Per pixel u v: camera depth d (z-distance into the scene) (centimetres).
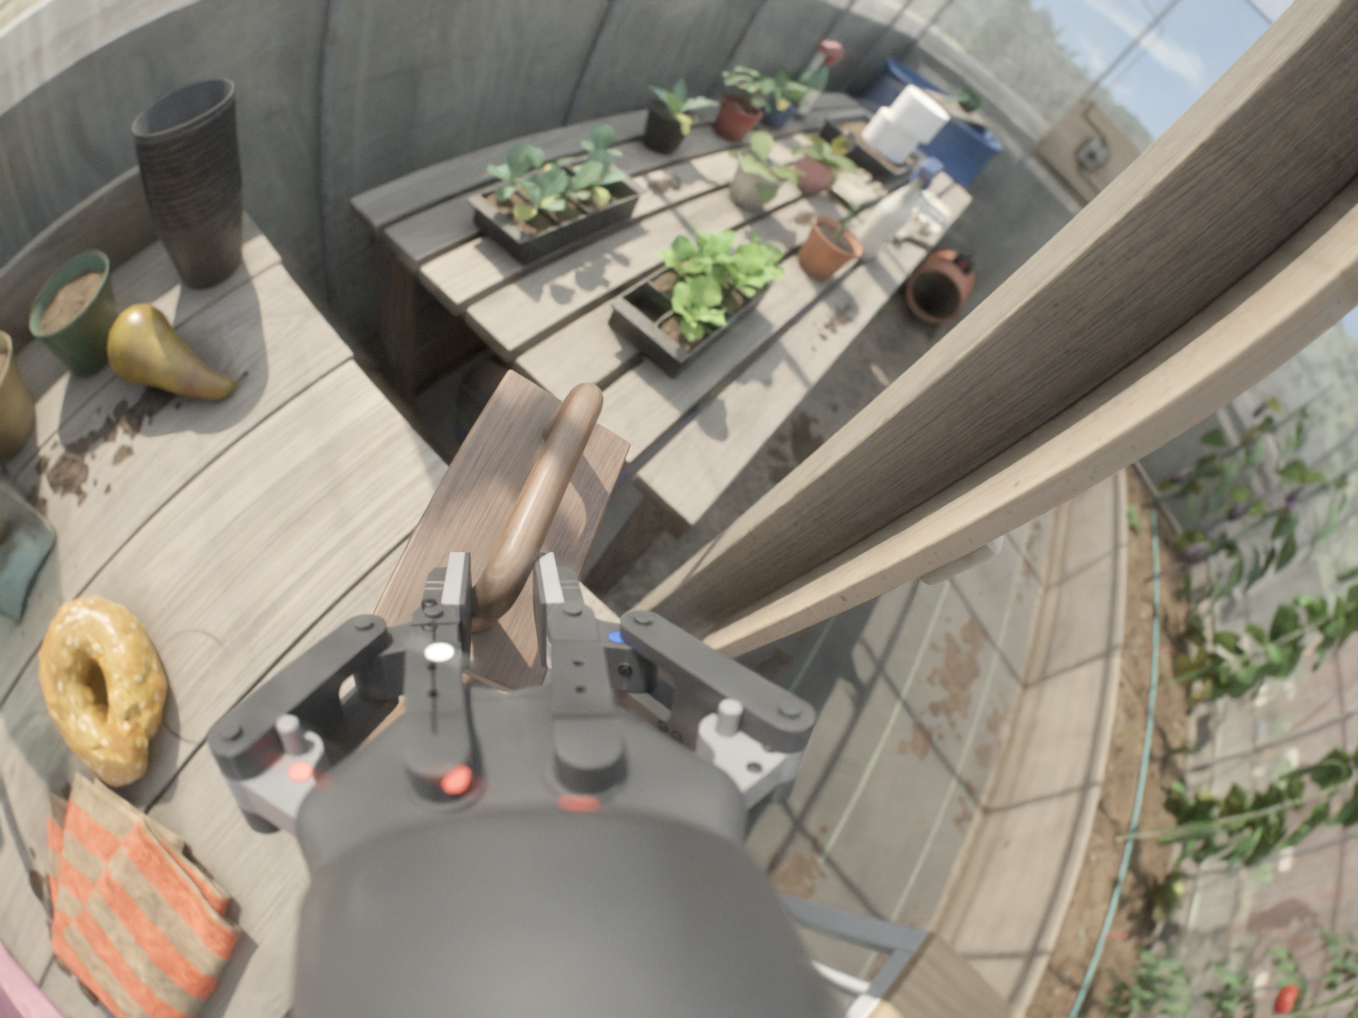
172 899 14.0
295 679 9.1
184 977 11.4
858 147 111.1
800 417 172.1
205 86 20.5
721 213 78.9
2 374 14.2
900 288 238.3
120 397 25.0
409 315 72.7
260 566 27.5
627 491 111.4
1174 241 10.5
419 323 101.6
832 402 182.5
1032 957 82.4
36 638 15.6
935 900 117.9
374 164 65.0
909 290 222.2
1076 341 14.5
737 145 94.7
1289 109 5.3
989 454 19.1
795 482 29.3
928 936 42.2
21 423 17.3
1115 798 116.0
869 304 85.0
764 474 155.6
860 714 134.8
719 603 37.5
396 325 71.7
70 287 19.4
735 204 82.0
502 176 53.0
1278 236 7.9
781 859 109.1
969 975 40.3
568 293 58.6
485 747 9.0
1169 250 10.8
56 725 14.6
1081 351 14.6
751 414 62.0
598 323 58.4
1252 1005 31.7
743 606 36.0
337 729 9.8
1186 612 190.3
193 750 20.7
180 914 13.9
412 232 53.1
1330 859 91.7
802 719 11.1
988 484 18.1
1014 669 167.9
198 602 24.4
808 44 137.3
